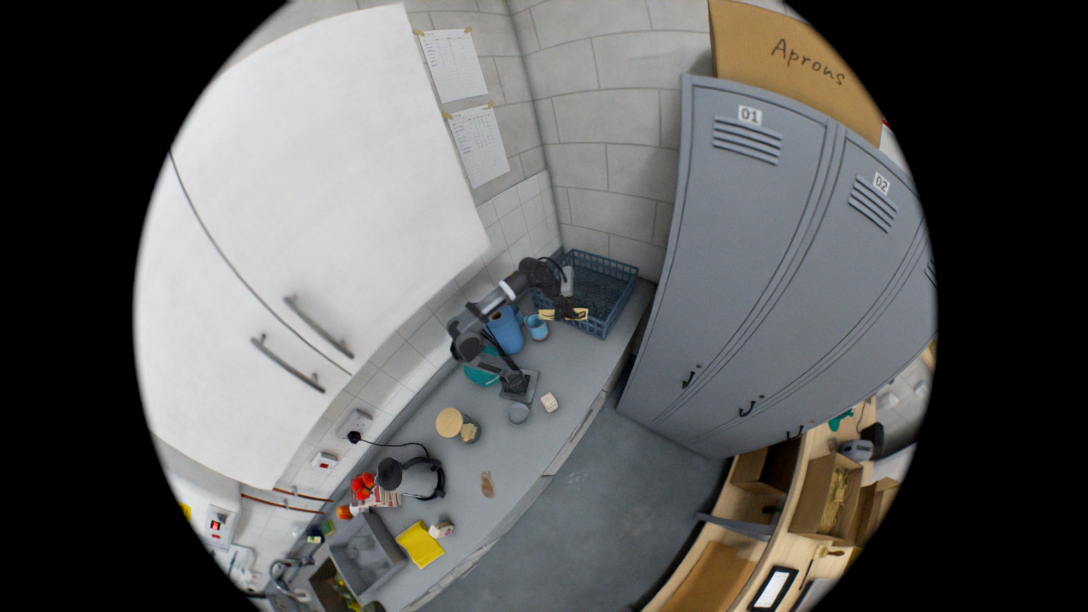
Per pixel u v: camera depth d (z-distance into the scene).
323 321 0.290
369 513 0.542
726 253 0.369
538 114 0.760
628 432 1.416
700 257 0.423
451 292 0.850
